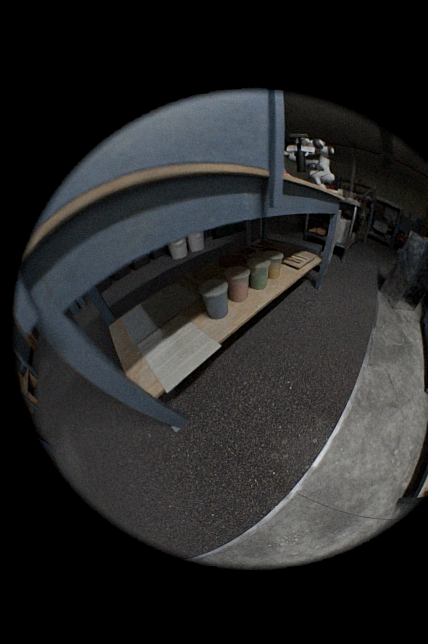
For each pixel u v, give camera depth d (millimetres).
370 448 508
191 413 684
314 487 427
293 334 1027
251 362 891
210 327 662
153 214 186
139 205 156
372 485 355
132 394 322
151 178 124
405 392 678
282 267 1029
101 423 540
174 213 214
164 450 535
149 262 1949
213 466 514
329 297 1310
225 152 166
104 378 236
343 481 420
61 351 133
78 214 79
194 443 582
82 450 357
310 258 1111
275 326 1073
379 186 2476
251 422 668
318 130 1040
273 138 180
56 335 119
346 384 777
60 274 99
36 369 560
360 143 955
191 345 596
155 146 84
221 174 222
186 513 317
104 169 56
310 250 1514
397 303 1188
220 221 301
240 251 1149
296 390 774
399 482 293
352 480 412
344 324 1090
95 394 655
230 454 560
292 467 512
